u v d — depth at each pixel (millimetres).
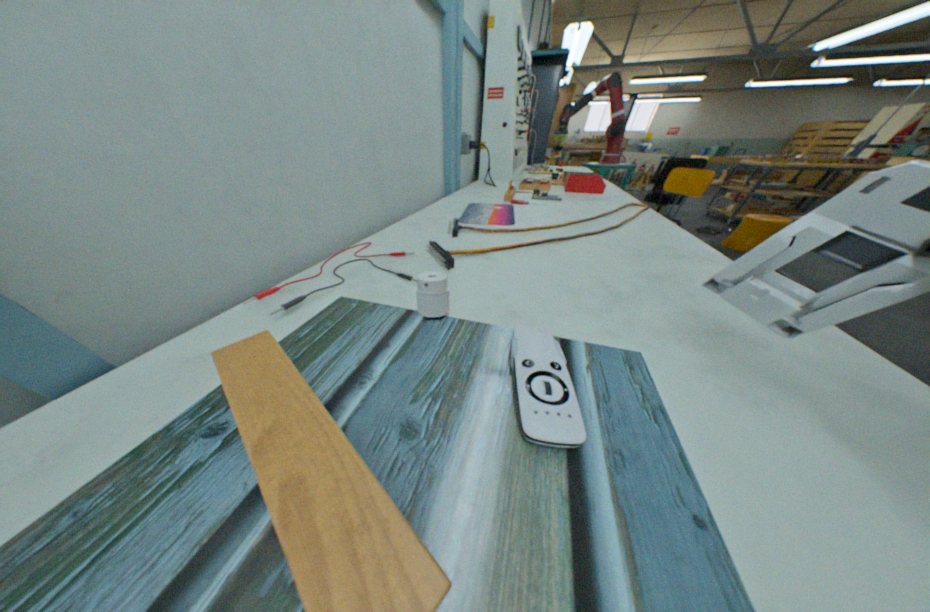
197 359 255
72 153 217
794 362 253
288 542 109
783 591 123
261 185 370
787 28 4273
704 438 187
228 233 342
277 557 131
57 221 217
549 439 169
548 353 232
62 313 229
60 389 225
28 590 121
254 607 117
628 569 128
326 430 151
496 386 223
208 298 336
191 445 179
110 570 127
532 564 129
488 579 125
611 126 2214
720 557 131
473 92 1190
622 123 2164
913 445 183
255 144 351
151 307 285
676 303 346
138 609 116
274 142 375
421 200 896
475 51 1063
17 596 120
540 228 633
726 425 196
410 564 103
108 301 253
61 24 200
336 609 93
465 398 213
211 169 310
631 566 128
